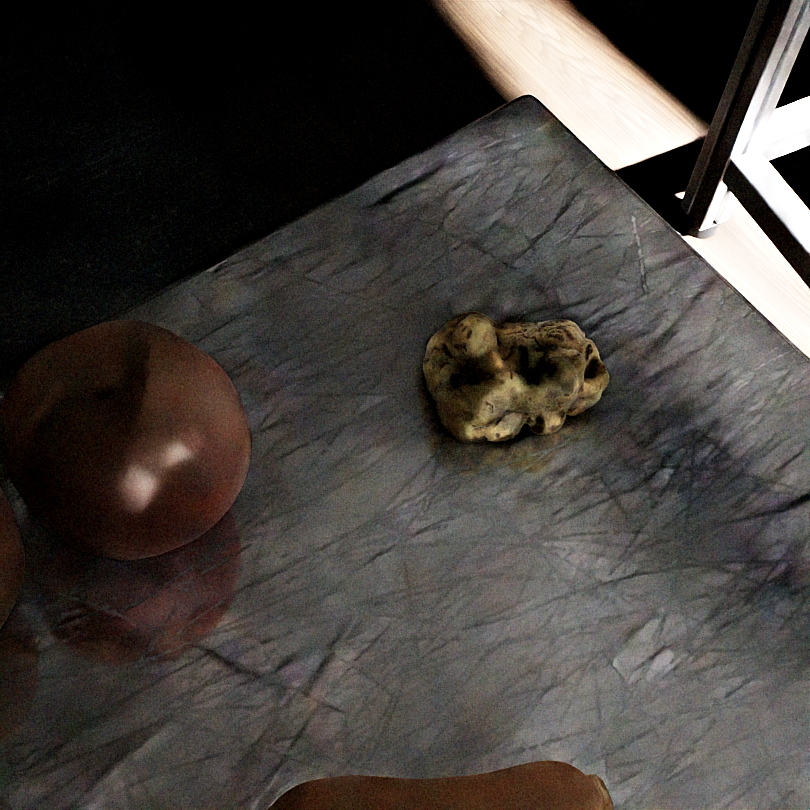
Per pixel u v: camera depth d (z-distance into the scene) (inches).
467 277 26.16
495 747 21.98
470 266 26.28
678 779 22.04
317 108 75.71
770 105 67.71
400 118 75.96
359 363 25.04
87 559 22.78
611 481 24.43
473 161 27.48
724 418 25.27
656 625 23.23
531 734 22.14
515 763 21.90
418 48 78.48
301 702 22.01
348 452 24.18
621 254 26.77
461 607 23.04
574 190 27.39
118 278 69.11
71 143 72.74
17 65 74.80
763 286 73.08
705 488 24.55
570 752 22.07
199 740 21.57
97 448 20.45
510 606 23.13
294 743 21.70
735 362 25.86
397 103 76.44
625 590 23.48
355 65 77.43
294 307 25.46
